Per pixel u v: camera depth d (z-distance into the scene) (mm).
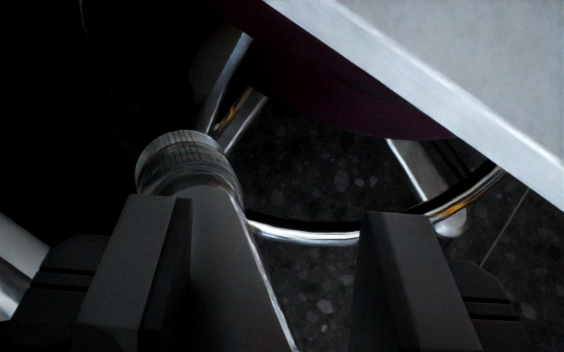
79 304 94
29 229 1121
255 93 1042
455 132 285
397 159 1067
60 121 1141
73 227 1128
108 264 93
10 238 263
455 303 91
